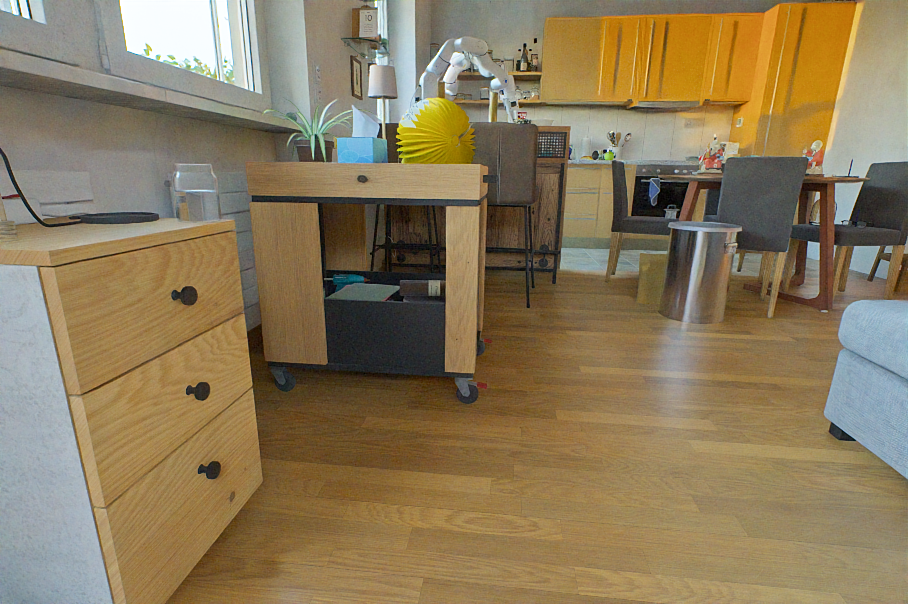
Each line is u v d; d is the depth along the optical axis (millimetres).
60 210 1077
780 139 4537
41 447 642
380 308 1553
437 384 1767
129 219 848
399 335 1570
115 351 665
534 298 3012
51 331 591
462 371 1558
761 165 2476
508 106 3296
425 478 1222
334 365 1614
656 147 5222
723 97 4718
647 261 2872
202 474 874
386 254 3365
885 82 3830
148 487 740
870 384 1290
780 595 894
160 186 1508
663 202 5265
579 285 3384
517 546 1003
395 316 1554
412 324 1555
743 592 899
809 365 1994
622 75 4771
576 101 4885
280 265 1534
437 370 1579
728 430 1473
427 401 1634
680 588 906
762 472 1266
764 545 1015
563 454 1335
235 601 866
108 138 1305
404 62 4423
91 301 623
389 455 1319
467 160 1568
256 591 887
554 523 1070
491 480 1218
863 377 1316
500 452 1341
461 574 931
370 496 1152
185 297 762
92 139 1255
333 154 2480
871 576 939
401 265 3522
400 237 3469
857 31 4170
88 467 644
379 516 1085
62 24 1137
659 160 4734
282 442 1376
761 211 2557
